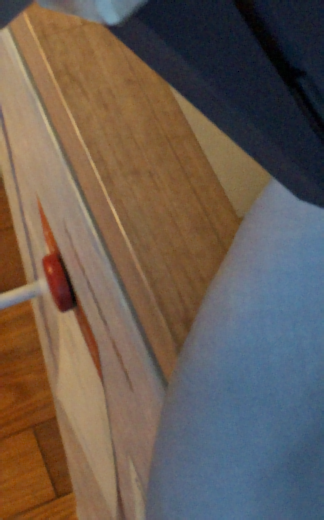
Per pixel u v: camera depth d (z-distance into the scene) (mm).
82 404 776
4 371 1404
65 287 645
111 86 489
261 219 284
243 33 233
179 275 432
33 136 612
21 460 1335
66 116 485
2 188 1569
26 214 778
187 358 317
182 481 330
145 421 539
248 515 329
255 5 240
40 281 830
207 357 306
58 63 497
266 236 283
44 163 603
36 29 509
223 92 233
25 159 682
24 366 1408
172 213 449
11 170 783
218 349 301
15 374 1401
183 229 445
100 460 771
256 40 235
